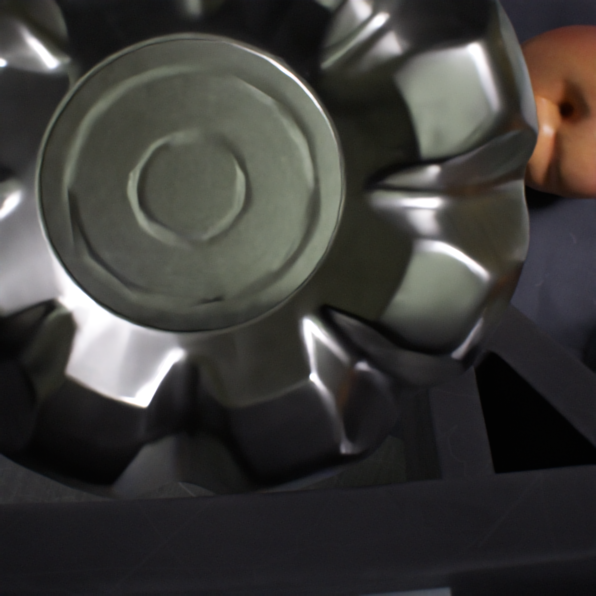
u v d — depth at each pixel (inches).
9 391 3.73
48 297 3.60
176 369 3.70
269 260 3.67
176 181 3.58
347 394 3.74
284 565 2.80
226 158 3.57
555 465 4.45
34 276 3.58
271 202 3.62
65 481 3.75
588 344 20.39
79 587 2.78
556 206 20.71
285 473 3.72
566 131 18.00
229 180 3.59
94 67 3.49
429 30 3.46
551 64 18.03
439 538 2.83
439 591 2.83
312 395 3.65
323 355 3.70
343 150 3.61
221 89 3.52
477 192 3.79
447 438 4.20
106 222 3.59
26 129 3.48
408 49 3.43
